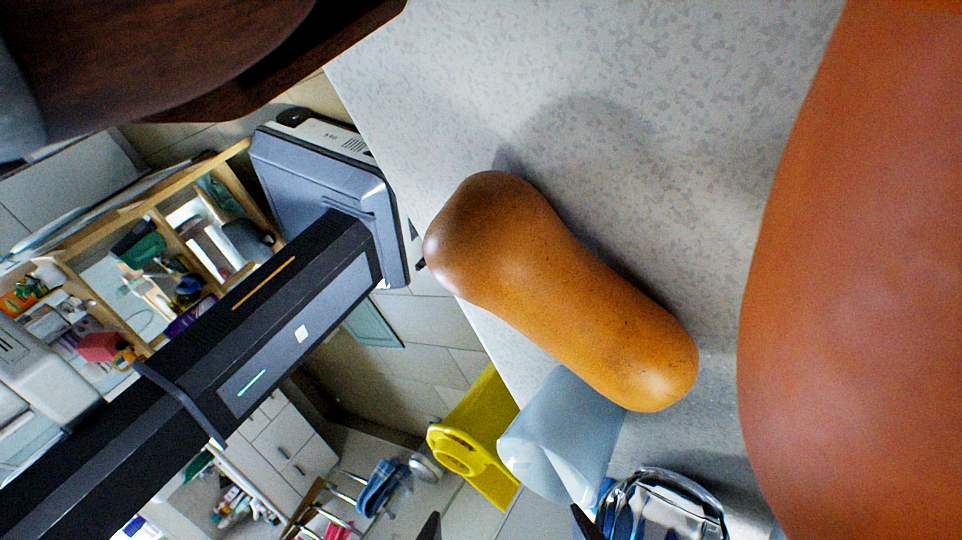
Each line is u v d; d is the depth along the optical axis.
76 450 1.098
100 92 0.083
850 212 0.067
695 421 0.281
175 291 2.128
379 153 0.282
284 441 3.221
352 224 1.506
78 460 1.083
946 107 0.055
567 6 0.178
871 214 0.063
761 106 0.165
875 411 0.065
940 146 0.056
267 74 0.167
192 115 0.147
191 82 0.097
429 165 0.266
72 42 0.072
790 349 0.079
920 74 0.058
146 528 3.417
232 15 0.086
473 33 0.204
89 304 1.841
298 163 1.598
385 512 2.875
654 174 0.200
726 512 0.321
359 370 3.157
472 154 0.245
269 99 0.171
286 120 1.731
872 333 0.063
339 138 1.620
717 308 0.225
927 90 0.057
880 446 0.065
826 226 0.071
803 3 0.144
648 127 0.189
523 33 0.192
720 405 0.262
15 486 1.053
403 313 2.370
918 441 0.060
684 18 0.161
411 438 3.358
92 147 2.688
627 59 0.178
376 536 2.875
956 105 0.054
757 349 0.093
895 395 0.062
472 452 1.792
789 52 0.152
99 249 2.101
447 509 2.809
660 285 0.233
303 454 3.314
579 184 0.222
